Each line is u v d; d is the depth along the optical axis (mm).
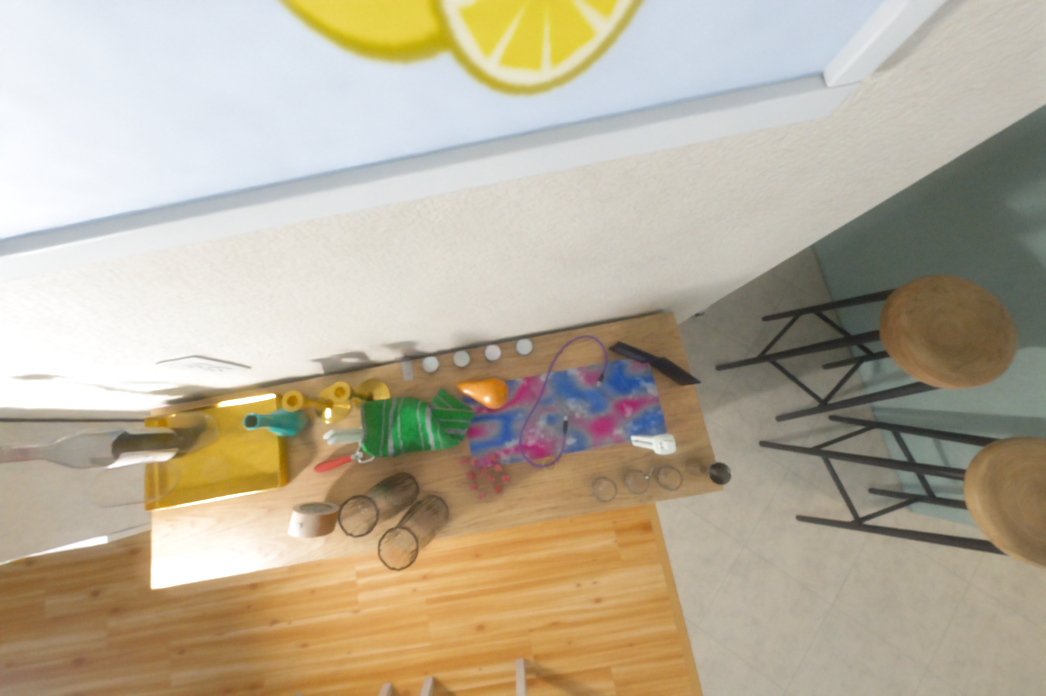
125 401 717
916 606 1329
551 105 197
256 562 711
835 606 1345
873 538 1377
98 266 281
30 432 707
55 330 372
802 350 1131
